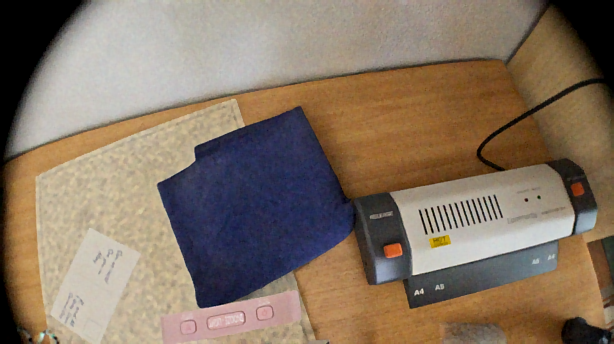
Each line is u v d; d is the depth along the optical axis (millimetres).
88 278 378
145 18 312
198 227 381
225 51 396
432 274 365
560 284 385
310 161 393
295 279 387
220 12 335
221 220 371
